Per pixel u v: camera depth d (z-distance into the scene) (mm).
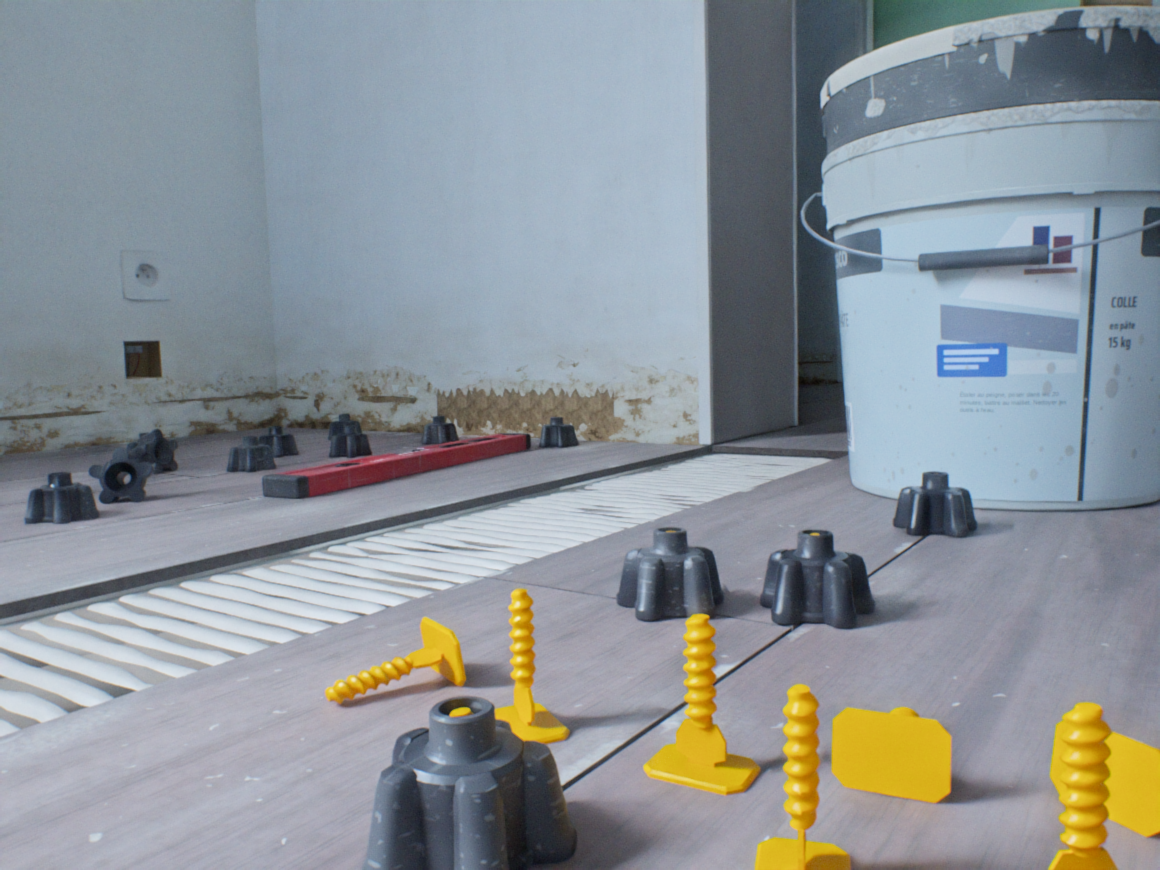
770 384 1408
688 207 1236
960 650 398
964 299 703
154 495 926
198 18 1638
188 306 1638
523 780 239
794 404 1490
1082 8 646
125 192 1539
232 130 1701
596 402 1350
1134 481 707
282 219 1741
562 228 1361
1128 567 531
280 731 332
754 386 1360
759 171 1352
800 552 453
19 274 1407
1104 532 627
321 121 1652
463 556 639
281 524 745
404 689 370
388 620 467
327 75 1632
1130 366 689
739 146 1294
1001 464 708
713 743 289
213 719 345
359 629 453
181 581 611
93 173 1494
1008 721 323
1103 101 651
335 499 867
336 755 311
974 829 253
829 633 426
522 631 322
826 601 438
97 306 1506
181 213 1622
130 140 1543
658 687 365
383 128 1561
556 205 1364
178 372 1626
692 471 1048
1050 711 331
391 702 357
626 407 1320
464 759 235
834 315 3125
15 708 388
